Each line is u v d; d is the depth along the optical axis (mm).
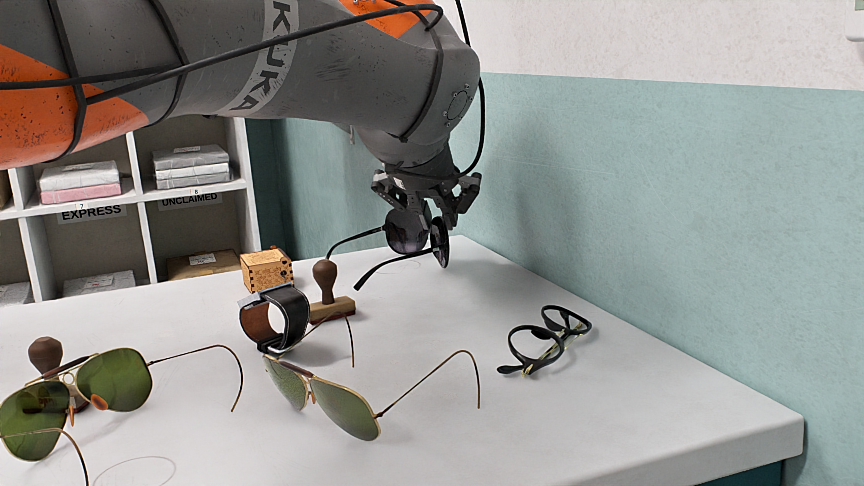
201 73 548
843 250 540
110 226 2581
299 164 2317
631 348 731
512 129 981
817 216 556
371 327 831
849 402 555
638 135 738
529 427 602
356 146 1687
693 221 683
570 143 856
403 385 689
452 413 632
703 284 683
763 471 615
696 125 660
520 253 1014
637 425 593
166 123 2572
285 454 589
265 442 609
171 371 756
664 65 688
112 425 656
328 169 1971
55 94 466
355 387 692
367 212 1686
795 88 557
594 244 841
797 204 571
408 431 609
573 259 888
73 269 2572
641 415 607
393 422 625
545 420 610
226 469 574
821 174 547
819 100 539
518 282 941
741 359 653
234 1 554
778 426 583
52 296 2429
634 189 757
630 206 768
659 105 702
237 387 710
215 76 561
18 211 2138
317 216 2189
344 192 1852
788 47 558
